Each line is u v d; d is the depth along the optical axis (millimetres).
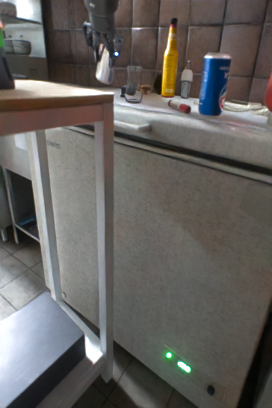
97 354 869
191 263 680
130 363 1009
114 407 876
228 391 742
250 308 615
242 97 999
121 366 997
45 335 802
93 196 836
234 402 741
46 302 912
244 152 508
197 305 712
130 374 973
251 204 536
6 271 1402
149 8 1110
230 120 580
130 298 885
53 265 982
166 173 640
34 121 426
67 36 1431
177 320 779
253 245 562
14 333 801
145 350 926
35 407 722
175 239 687
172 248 703
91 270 977
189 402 903
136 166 691
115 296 935
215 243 618
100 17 682
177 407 887
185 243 671
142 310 866
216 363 736
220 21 965
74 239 982
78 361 833
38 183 852
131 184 721
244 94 991
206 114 591
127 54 1241
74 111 484
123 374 971
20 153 1256
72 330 822
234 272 611
